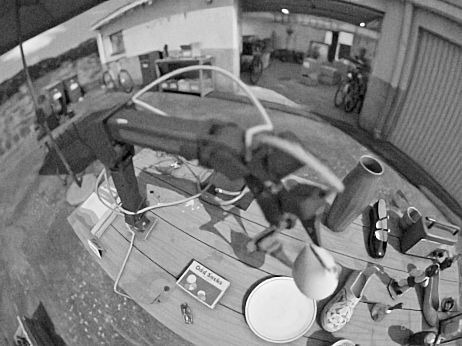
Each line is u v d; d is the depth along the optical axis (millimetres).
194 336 349
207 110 3007
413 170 1957
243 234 602
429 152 1789
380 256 474
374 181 418
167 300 421
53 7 688
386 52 1765
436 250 388
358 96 3051
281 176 280
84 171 1881
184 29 3023
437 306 260
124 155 348
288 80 4602
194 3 2544
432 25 887
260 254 547
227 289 462
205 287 439
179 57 3342
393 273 438
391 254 495
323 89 4230
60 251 1061
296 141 275
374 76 2147
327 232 597
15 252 830
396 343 244
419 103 1721
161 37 3339
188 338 342
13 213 1182
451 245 339
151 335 764
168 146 283
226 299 439
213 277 462
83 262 1053
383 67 1934
